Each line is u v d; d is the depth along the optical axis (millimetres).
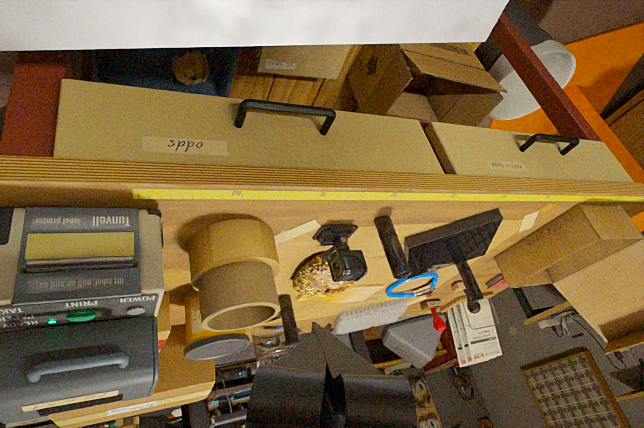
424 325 2409
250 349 1788
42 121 393
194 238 456
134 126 408
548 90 933
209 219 441
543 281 856
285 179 429
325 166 479
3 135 370
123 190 364
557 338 2919
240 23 359
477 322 1081
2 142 366
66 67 448
